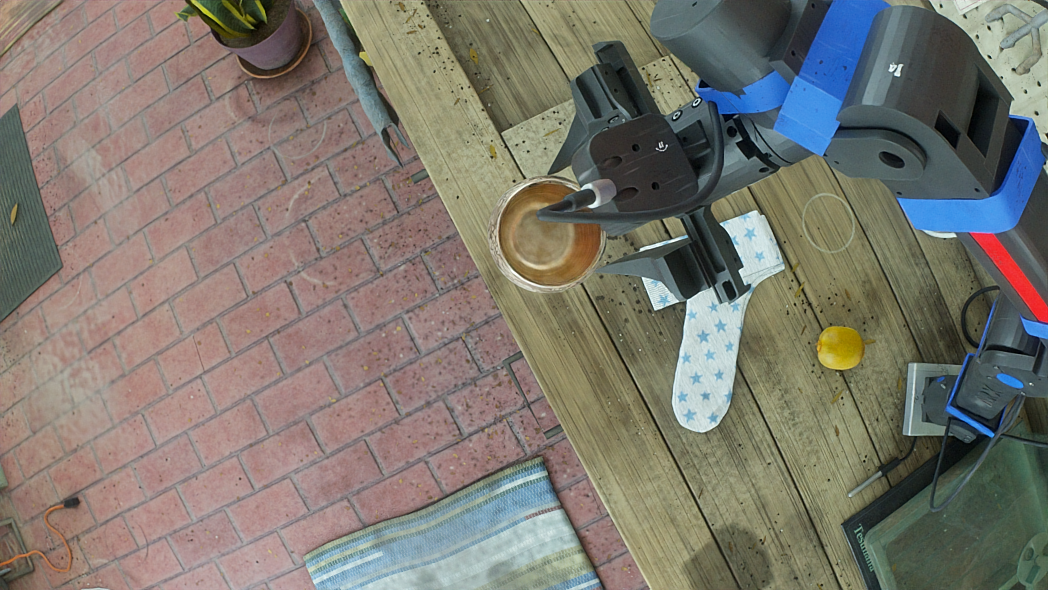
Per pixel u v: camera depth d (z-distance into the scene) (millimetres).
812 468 732
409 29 767
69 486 1564
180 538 1563
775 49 279
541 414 1606
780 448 735
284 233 1632
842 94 272
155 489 1572
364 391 1604
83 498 1563
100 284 1613
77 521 1556
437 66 763
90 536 1554
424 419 1601
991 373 408
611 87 390
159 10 1679
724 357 737
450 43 797
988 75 247
